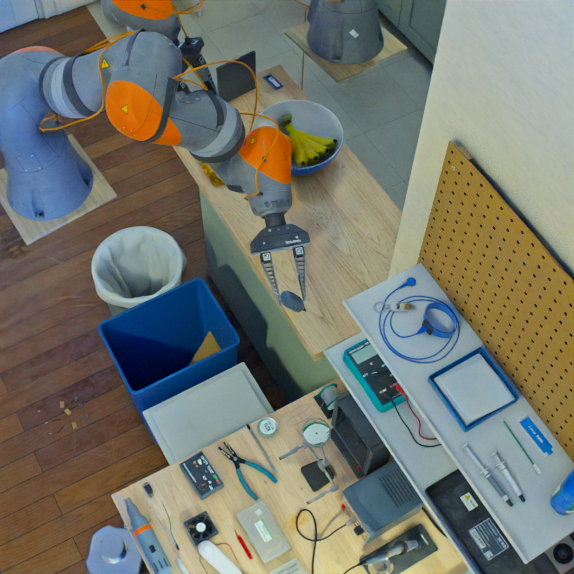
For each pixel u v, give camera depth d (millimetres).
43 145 1969
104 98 1701
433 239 1474
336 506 1899
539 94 1065
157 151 3478
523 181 1186
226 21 3928
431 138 1370
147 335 2641
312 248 2125
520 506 1311
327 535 1861
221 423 2370
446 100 1277
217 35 3873
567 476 1259
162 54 1623
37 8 3878
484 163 1259
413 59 3810
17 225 2134
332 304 2038
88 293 3099
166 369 2868
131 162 3444
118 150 3478
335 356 1642
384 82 3723
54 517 2638
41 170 2026
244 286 2727
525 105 1103
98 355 2962
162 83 1621
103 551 2376
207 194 2222
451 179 1327
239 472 1927
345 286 2066
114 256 2736
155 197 3347
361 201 2209
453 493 1485
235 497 1906
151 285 2879
